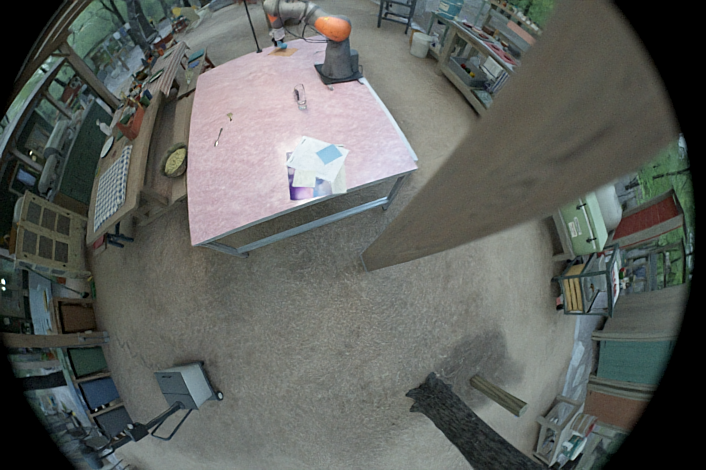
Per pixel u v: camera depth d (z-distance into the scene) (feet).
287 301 5.038
